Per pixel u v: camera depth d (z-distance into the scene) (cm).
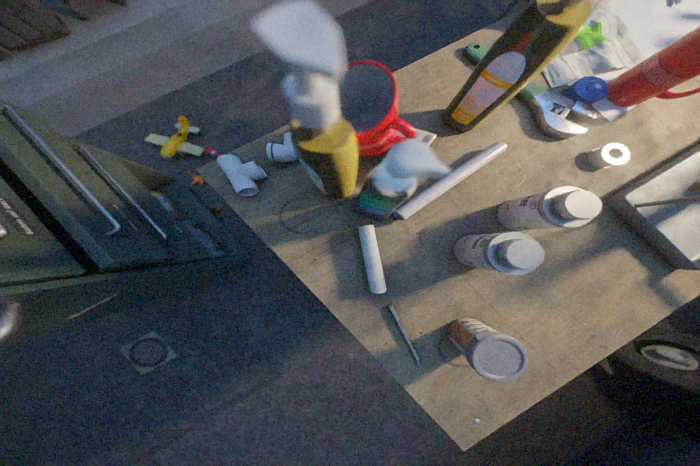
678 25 33.1
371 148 22.6
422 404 26.8
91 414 102.1
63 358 103.9
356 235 28.4
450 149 30.0
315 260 27.9
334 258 28.0
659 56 26.0
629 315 28.8
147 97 117.2
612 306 28.8
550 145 30.6
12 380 102.2
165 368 105.2
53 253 34.2
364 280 27.9
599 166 30.4
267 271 111.2
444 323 27.8
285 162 28.9
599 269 29.2
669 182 30.3
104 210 40.9
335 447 104.8
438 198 29.2
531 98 29.7
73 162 48.4
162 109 116.8
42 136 47.0
